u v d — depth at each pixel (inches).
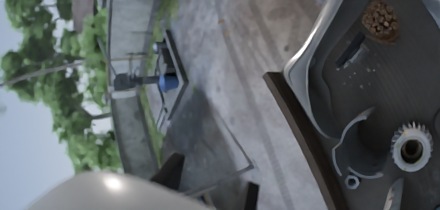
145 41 160.57
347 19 10.54
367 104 10.61
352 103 11.60
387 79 9.09
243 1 59.09
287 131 53.04
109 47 145.85
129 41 151.75
